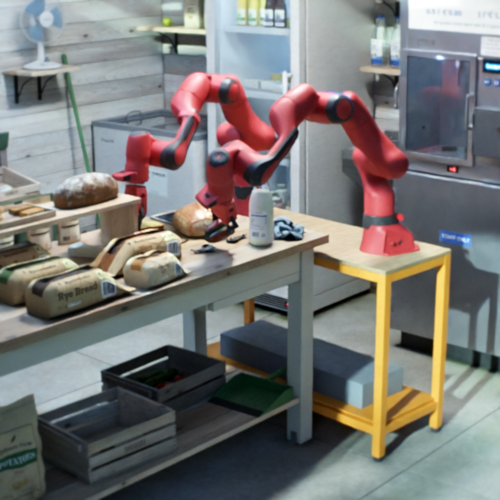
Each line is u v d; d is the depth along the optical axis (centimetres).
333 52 527.5
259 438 416.6
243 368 446.7
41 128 600.2
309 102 362.7
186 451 363.2
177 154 386.6
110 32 625.8
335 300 563.9
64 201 352.5
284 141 354.1
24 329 299.4
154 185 597.6
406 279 492.1
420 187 476.8
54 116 605.7
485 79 447.4
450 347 492.7
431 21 459.4
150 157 390.9
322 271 550.9
